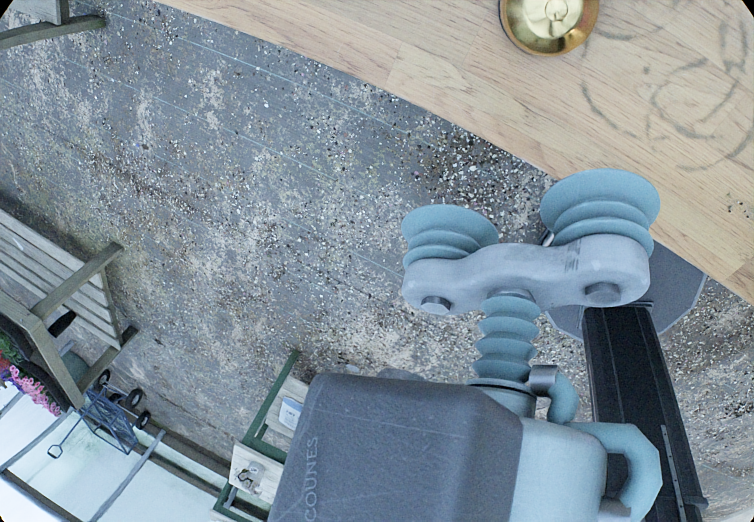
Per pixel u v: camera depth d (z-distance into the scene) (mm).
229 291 2171
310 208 1637
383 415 51
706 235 358
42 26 1107
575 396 77
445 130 1267
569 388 78
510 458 51
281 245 1822
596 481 62
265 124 1446
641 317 1101
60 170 2002
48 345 1827
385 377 58
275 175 1583
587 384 1799
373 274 1762
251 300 2158
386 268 1718
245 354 2557
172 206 1883
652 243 83
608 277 81
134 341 3081
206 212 1839
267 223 1761
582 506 58
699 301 1334
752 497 2027
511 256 93
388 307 1859
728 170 313
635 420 842
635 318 1103
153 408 4100
